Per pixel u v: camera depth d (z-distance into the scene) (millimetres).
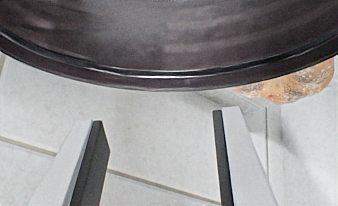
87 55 262
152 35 275
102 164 85
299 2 239
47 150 288
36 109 290
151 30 277
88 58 261
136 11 283
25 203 267
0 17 230
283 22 242
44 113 294
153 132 360
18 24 240
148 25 278
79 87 320
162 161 358
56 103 302
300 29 231
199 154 392
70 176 72
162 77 261
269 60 237
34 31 248
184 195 364
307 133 475
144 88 258
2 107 274
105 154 88
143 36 275
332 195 428
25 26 245
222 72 250
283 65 230
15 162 270
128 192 324
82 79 254
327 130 458
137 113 353
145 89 258
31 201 68
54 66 249
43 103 295
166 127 372
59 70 250
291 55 229
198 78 256
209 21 271
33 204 67
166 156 362
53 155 290
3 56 284
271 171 465
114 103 339
